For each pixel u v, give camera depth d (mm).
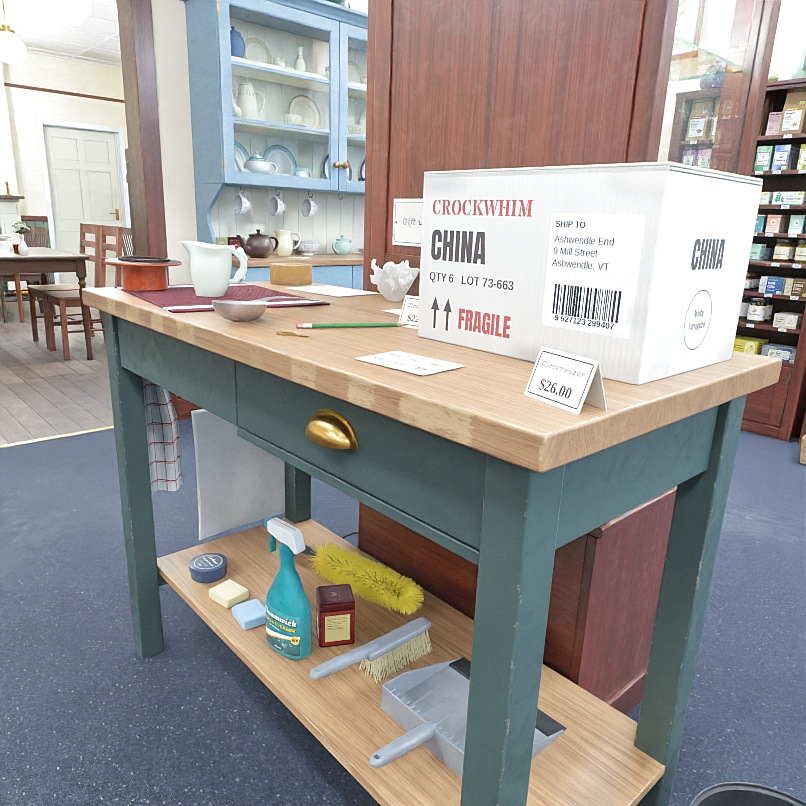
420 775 996
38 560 1995
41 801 1186
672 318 708
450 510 671
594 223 698
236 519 1758
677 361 742
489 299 824
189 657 1585
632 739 1082
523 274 778
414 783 982
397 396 644
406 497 722
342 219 3787
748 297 3575
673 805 1226
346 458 798
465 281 850
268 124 3018
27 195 7893
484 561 632
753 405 3516
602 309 707
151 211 3046
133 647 1614
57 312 6750
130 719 1385
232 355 896
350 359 768
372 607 1424
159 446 1576
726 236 754
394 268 1286
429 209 878
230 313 964
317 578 1530
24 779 1230
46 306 4830
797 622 1820
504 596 619
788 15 3354
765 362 842
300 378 773
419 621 1281
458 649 1294
